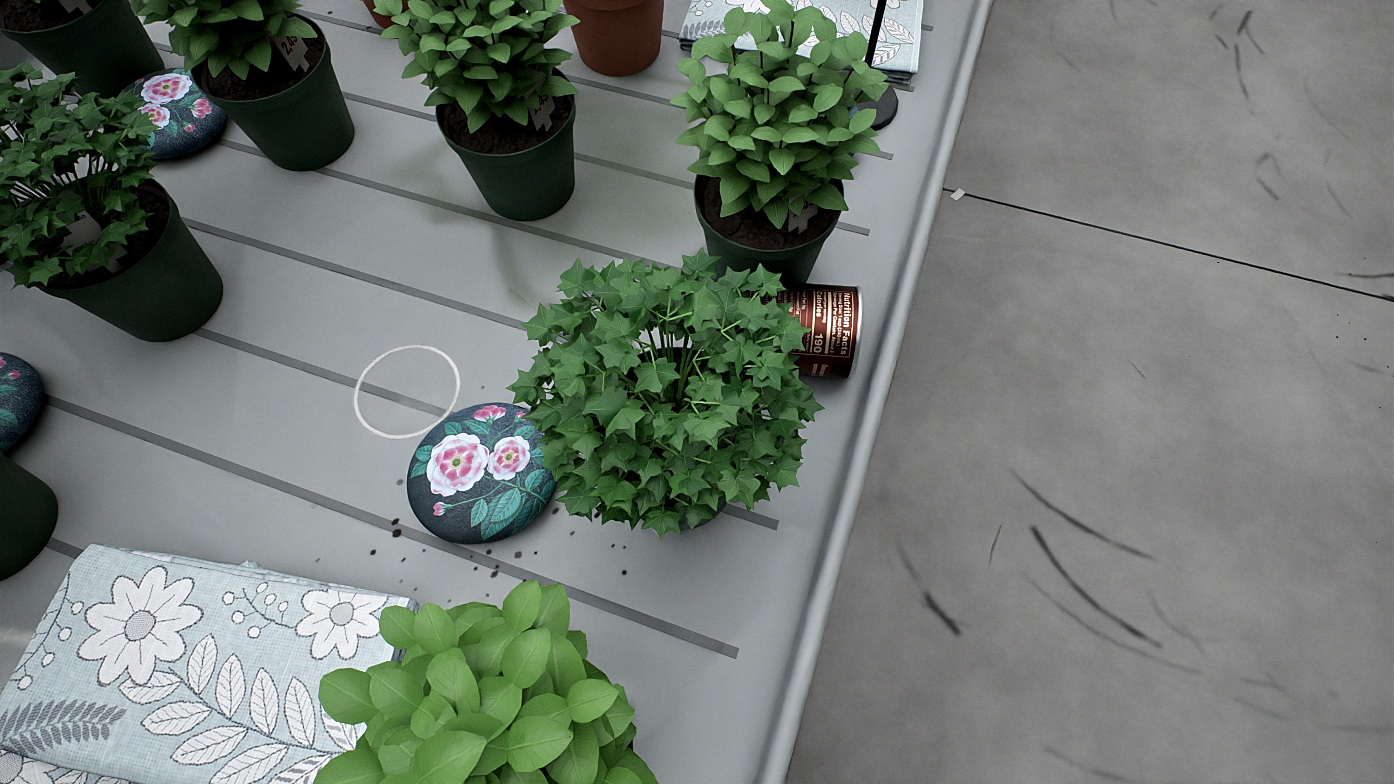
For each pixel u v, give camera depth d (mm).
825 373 605
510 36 569
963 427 1421
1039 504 1351
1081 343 1500
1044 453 1395
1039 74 1846
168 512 596
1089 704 1200
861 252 700
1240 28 1909
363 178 751
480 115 606
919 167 746
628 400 400
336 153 756
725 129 486
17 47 825
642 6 737
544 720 301
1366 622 1249
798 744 1180
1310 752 1163
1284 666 1220
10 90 493
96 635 514
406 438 622
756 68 490
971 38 751
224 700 495
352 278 696
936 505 1353
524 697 328
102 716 492
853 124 498
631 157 758
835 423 621
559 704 318
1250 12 1935
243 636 512
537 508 571
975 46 744
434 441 587
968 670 1226
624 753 358
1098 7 1954
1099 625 1254
